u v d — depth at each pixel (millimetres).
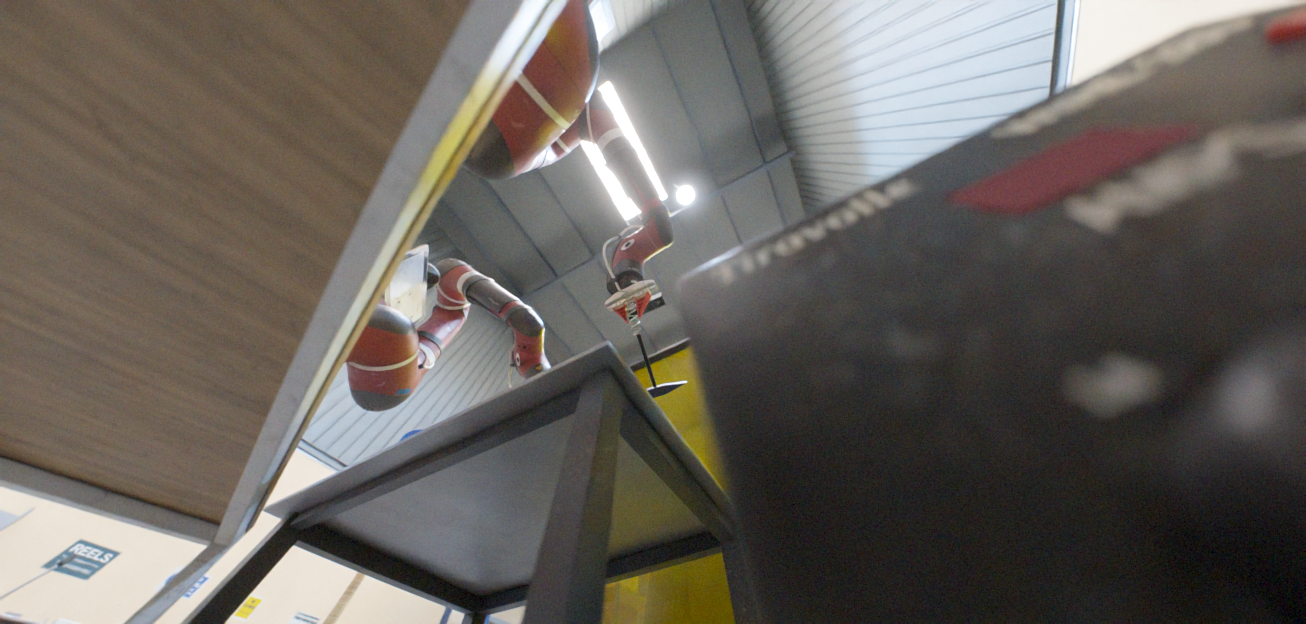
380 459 518
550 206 7618
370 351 600
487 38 166
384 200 205
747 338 112
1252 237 56
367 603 3590
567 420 489
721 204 7802
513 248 8097
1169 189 73
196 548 2706
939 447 57
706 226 8067
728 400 92
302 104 193
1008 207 97
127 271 241
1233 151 72
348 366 628
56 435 332
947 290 84
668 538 703
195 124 194
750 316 122
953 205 114
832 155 5521
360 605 3528
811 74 4955
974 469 51
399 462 524
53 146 194
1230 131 77
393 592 3856
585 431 346
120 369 290
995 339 67
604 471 313
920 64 3120
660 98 6599
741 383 95
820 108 5178
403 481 513
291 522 577
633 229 8014
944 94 3032
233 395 313
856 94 4217
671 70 6231
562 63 391
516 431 461
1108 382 51
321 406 4049
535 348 887
